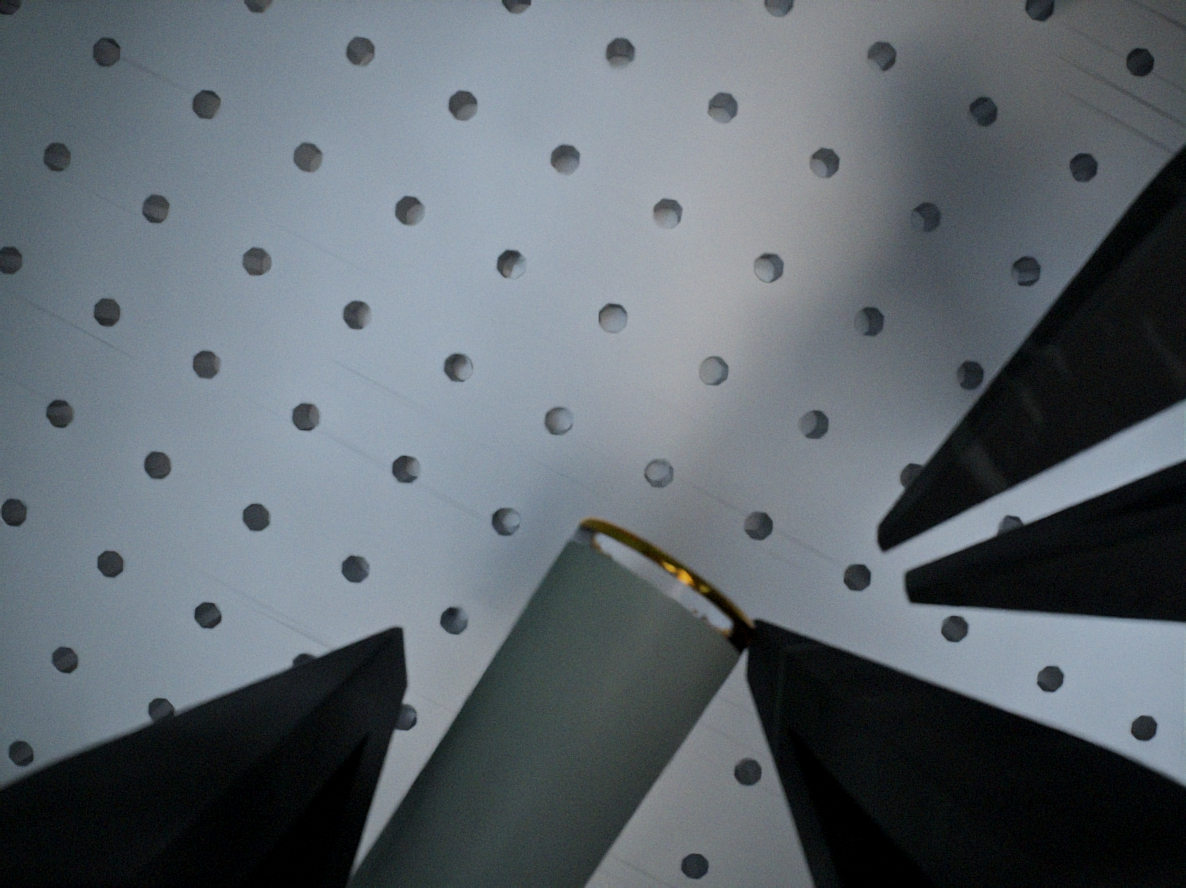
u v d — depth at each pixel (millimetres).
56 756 230
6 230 221
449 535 225
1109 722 226
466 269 220
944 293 219
